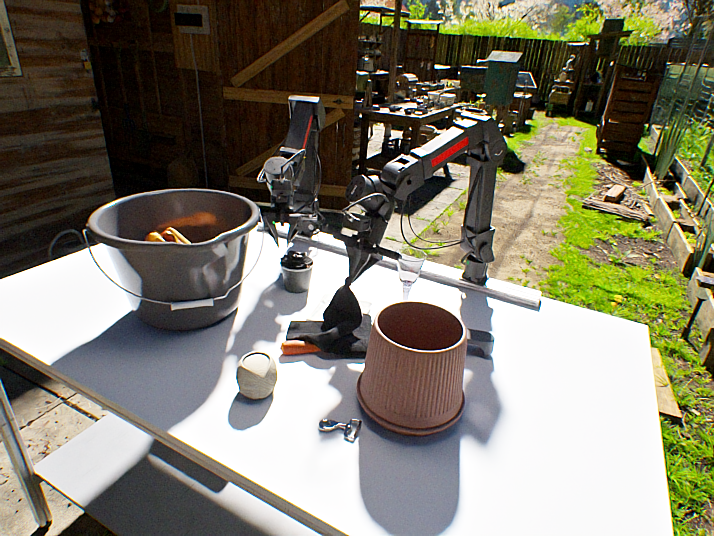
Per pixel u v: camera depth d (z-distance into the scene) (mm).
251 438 736
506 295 1204
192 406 791
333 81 3654
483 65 12593
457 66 14990
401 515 631
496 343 1019
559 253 3586
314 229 1483
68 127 2755
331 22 3469
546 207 4683
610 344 1044
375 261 991
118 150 4939
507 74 6763
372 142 7194
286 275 1142
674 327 2682
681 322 2737
